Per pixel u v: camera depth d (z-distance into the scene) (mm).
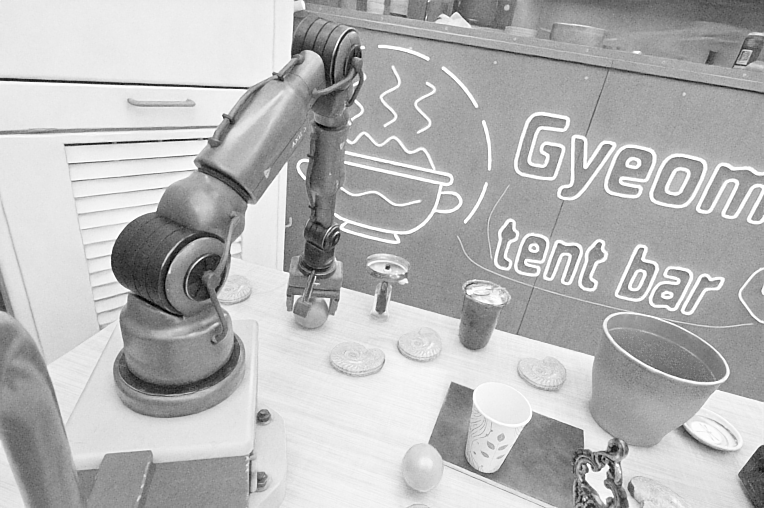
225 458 422
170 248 376
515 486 612
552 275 1575
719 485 677
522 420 609
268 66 996
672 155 1320
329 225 725
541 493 608
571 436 709
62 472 239
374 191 1623
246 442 420
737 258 1397
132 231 394
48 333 907
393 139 1534
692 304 1494
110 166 867
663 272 1476
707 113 1261
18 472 226
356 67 512
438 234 1635
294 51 502
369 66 1455
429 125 1472
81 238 877
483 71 1371
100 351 739
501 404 641
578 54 1276
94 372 469
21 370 186
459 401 743
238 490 448
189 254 384
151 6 795
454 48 1366
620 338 793
